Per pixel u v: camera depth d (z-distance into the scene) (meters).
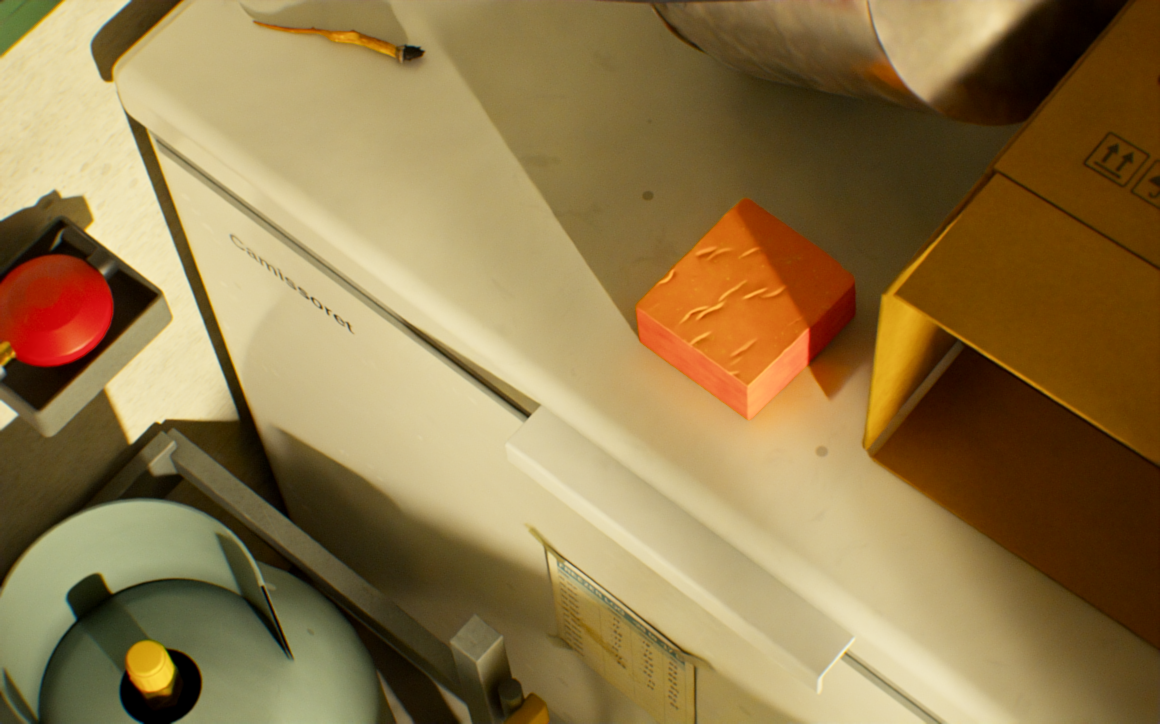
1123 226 1.454
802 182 1.720
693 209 1.716
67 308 1.811
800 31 1.552
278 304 1.928
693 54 1.772
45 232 1.877
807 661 1.586
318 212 1.735
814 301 1.628
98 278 1.834
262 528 2.143
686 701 1.936
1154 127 1.483
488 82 1.772
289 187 1.745
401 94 1.772
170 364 2.156
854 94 1.585
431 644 2.086
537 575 1.971
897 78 1.500
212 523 1.934
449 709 2.477
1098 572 1.577
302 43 1.797
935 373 1.649
